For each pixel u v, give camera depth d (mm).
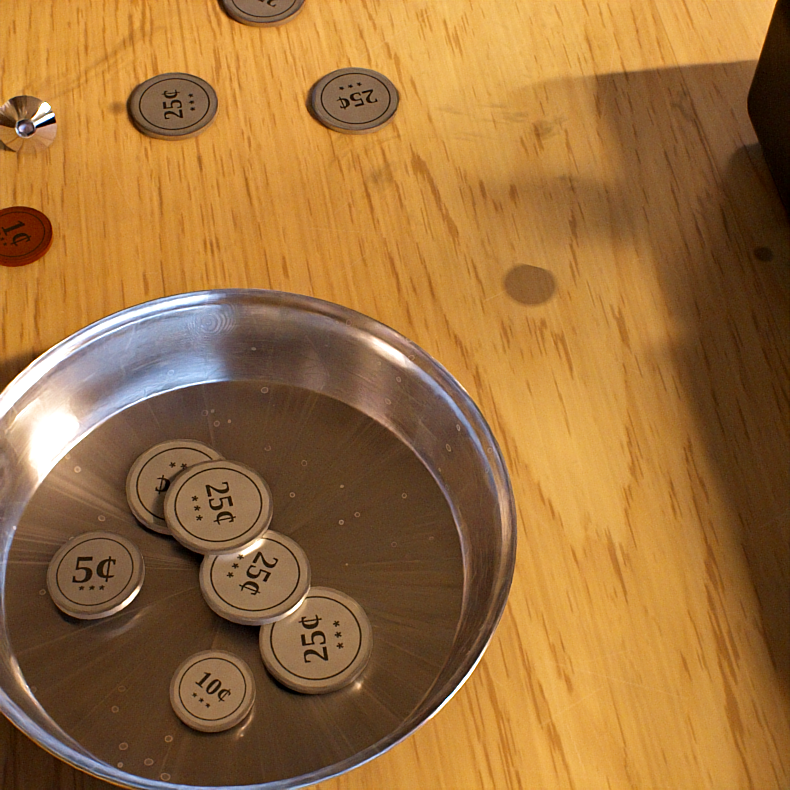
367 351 362
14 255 407
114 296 402
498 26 461
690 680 348
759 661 351
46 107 423
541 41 458
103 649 338
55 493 359
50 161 427
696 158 434
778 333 402
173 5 462
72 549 347
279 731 329
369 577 349
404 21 461
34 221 413
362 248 413
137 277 406
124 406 372
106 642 339
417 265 411
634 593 360
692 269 412
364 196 423
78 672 335
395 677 336
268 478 363
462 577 350
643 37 460
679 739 341
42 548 351
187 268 408
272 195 422
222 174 426
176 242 413
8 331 395
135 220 416
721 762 338
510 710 343
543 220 420
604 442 382
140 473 359
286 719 331
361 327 360
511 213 421
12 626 340
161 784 299
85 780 332
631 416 387
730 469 379
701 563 365
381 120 436
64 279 405
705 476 378
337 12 462
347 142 434
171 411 372
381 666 338
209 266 409
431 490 362
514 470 377
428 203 422
